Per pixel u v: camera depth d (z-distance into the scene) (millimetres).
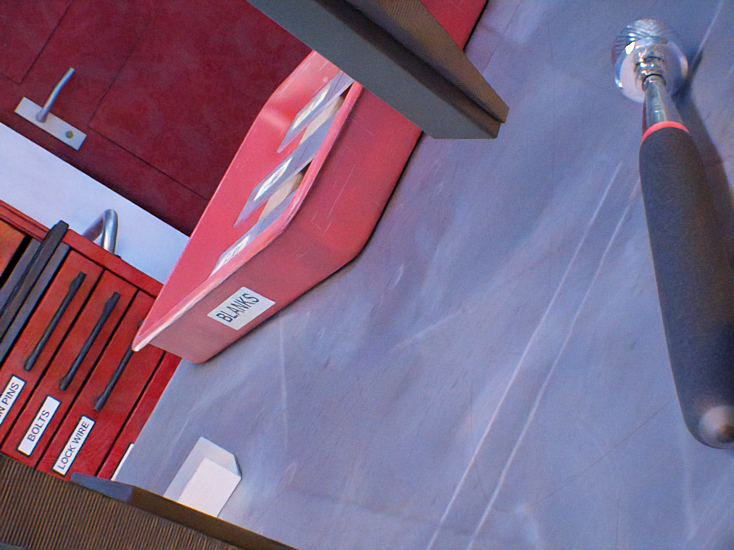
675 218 359
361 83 164
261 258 737
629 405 367
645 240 414
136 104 3799
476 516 413
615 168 466
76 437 2548
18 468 120
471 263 544
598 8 579
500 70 662
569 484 372
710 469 316
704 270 337
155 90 3819
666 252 350
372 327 617
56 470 2531
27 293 2549
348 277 703
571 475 374
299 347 713
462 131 169
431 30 156
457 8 749
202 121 3847
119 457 2568
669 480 329
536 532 374
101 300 2592
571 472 375
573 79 557
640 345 380
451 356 507
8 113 3699
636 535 328
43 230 2605
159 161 3799
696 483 318
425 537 438
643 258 408
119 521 129
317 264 722
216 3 3898
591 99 525
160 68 3830
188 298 809
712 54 446
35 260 2562
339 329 664
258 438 686
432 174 668
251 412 728
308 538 537
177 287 928
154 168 3796
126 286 2608
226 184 957
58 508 123
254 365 782
